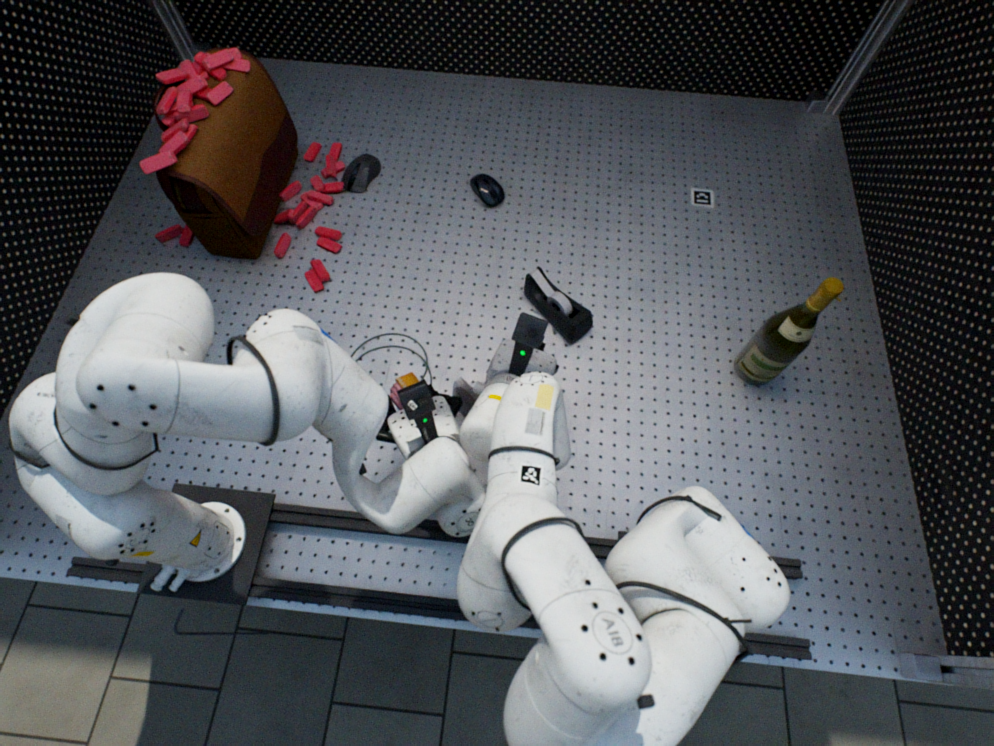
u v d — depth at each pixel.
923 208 1.087
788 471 1.050
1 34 1.003
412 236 1.266
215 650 1.559
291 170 1.333
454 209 1.299
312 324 0.589
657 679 0.503
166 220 1.277
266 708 1.503
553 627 0.438
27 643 1.561
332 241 1.245
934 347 1.022
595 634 0.433
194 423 0.506
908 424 1.070
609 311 1.190
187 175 1.016
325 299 1.195
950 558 0.938
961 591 0.909
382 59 1.472
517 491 0.622
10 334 1.079
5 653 1.550
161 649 1.558
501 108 1.436
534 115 1.427
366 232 1.269
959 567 0.918
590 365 1.137
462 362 1.137
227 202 1.077
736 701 1.521
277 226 1.273
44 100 1.102
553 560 0.477
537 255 1.248
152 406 0.485
